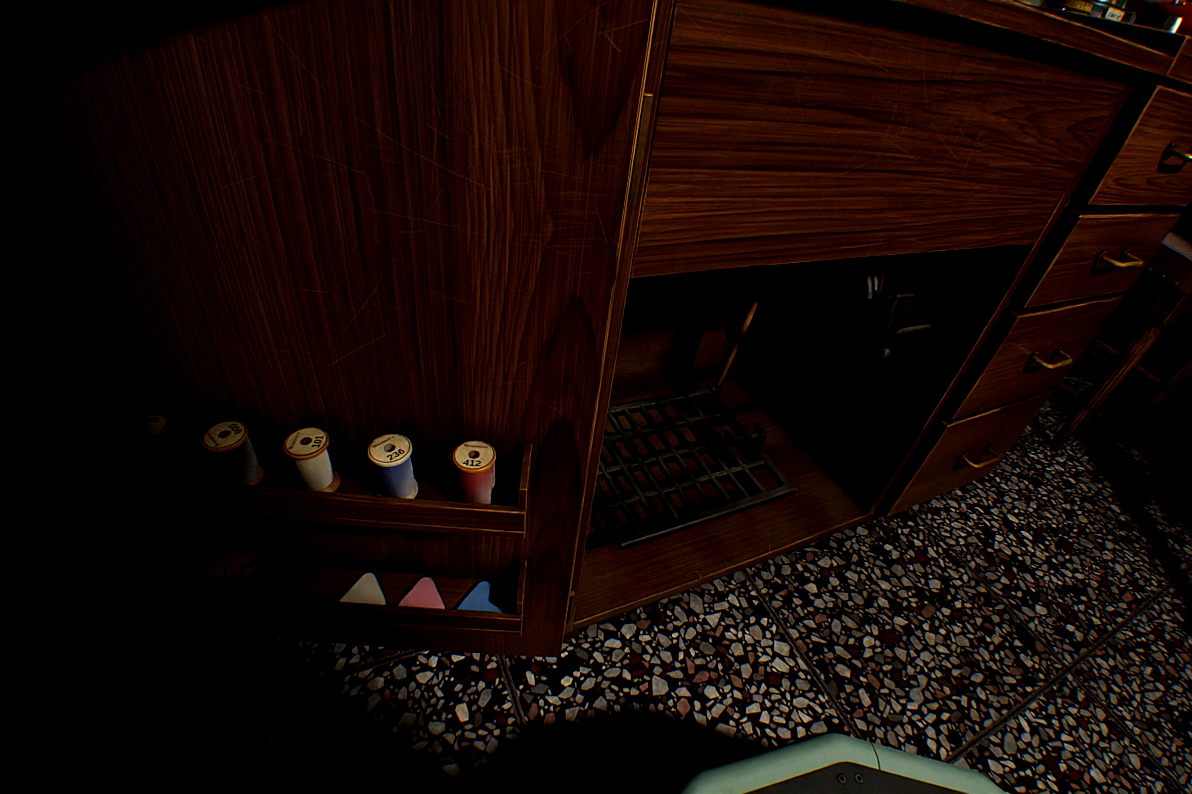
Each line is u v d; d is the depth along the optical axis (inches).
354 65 9.87
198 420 15.52
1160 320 37.93
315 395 14.98
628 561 30.08
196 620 23.15
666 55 11.54
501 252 12.41
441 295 13.08
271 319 13.39
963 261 25.98
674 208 14.12
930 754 26.27
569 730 25.72
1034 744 26.96
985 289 25.23
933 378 28.69
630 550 30.65
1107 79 17.89
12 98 9.82
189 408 15.22
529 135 10.80
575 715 26.30
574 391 15.02
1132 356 40.21
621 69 10.05
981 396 28.64
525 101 10.39
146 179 11.05
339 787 22.58
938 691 28.96
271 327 13.54
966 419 29.88
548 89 10.26
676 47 11.48
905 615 32.62
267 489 14.54
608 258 12.54
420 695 26.12
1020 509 40.94
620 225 12.04
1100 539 39.29
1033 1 37.65
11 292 12.64
